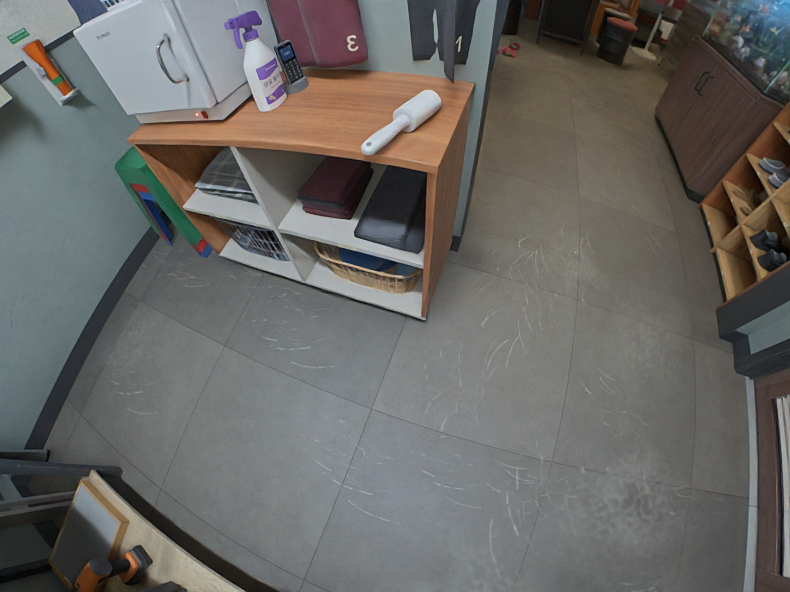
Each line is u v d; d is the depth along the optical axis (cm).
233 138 60.4
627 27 207.2
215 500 88.6
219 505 87.8
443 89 64.8
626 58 261.8
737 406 89.5
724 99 105.3
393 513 87.3
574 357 107.8
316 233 88.9
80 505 67.3
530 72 220.0
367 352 113.4
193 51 46.6
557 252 129.9
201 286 130.7
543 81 211.7
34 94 63.4
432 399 104.5
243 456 96.6
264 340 117.2
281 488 91.5
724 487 75.8
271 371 111.3
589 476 87.2
